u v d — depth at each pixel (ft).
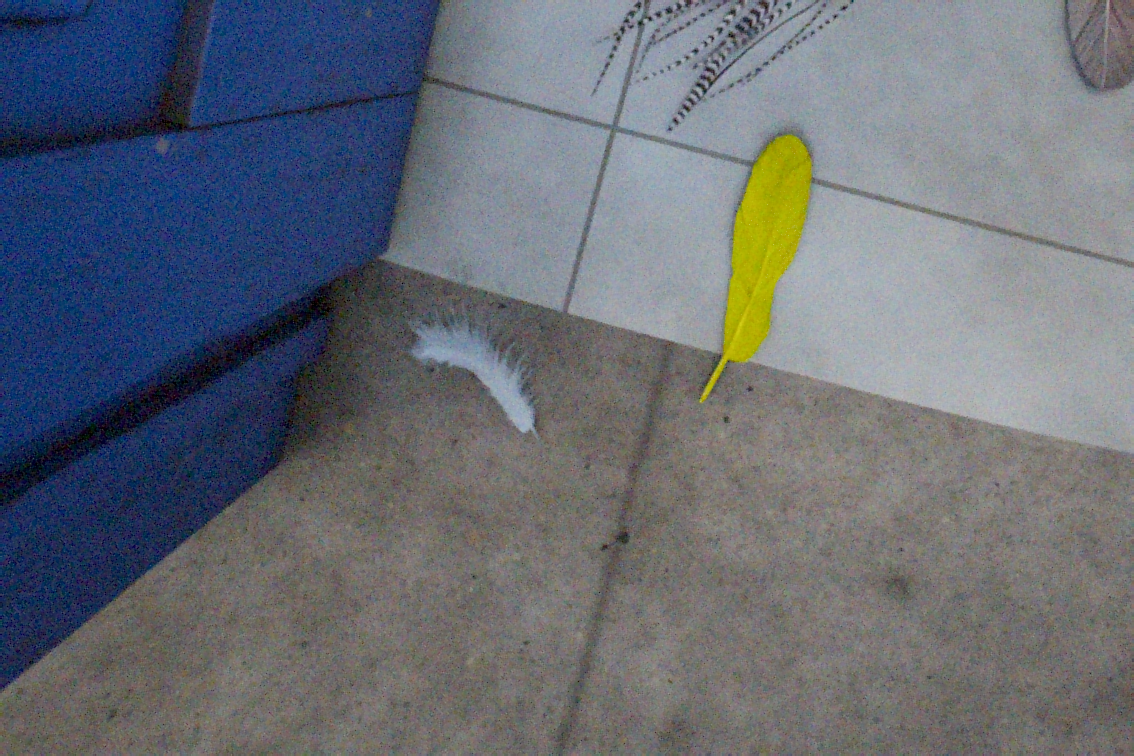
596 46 1.515
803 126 1.515
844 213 1.515
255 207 1.052
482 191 1.515
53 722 1.515
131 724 1.515
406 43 1.392
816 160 1.515
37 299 0.787
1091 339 1.515
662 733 1.515
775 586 1.515
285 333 1.373
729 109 1.515
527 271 1.515
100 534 1.174
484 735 1.515
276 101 1.056
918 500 1.515
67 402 0.858
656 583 1.515
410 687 1.515
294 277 1.181
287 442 1.515
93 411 1.063
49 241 0.775
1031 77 1.515
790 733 1.515
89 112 0.807
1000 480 1.515
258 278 1.088
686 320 1.515
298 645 1.515
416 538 1.515
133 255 0.861
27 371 0.810
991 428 1.515
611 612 1.515
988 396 1.515
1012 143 1.515
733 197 1.515
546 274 1.515
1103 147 1.515
